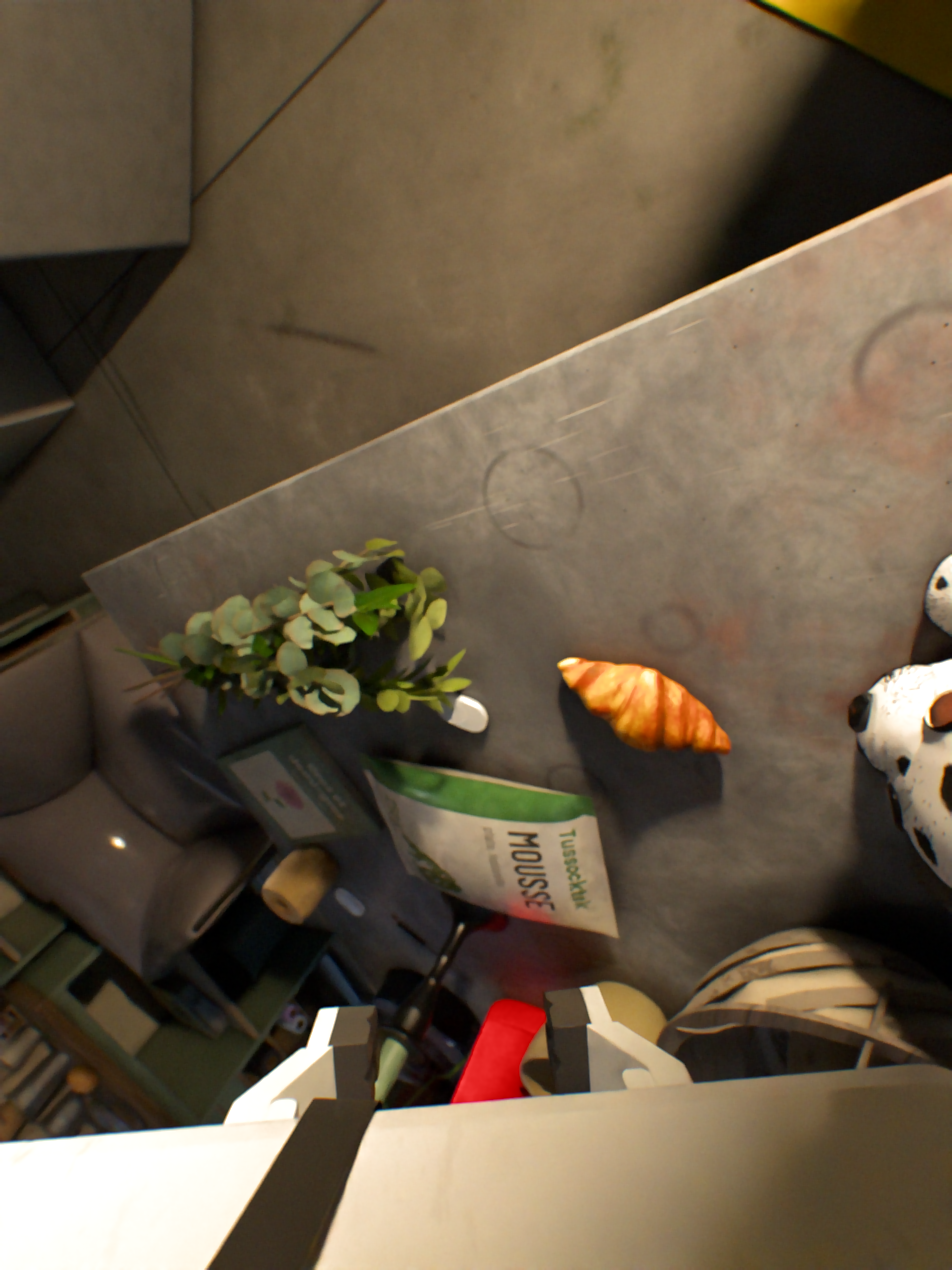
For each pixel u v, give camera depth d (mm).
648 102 778
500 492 439
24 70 821
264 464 1430
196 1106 2044
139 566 713
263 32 940
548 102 825
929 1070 115
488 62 832
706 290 319
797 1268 82
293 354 1230
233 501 1550
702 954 615
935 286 278
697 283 856
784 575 378
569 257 912
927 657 365
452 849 620
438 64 859
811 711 418
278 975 2412
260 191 1079
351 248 1058
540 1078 714
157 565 695
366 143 957
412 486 472
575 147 837
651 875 586
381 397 1189
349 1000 2740
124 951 1632
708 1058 585
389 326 1102
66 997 1742
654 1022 659
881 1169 95
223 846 1376
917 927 474
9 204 892
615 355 355
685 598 416
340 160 988
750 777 471
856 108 698
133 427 1576
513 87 834
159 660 700
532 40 798
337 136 971
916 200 266
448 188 937
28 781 1454
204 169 1105
